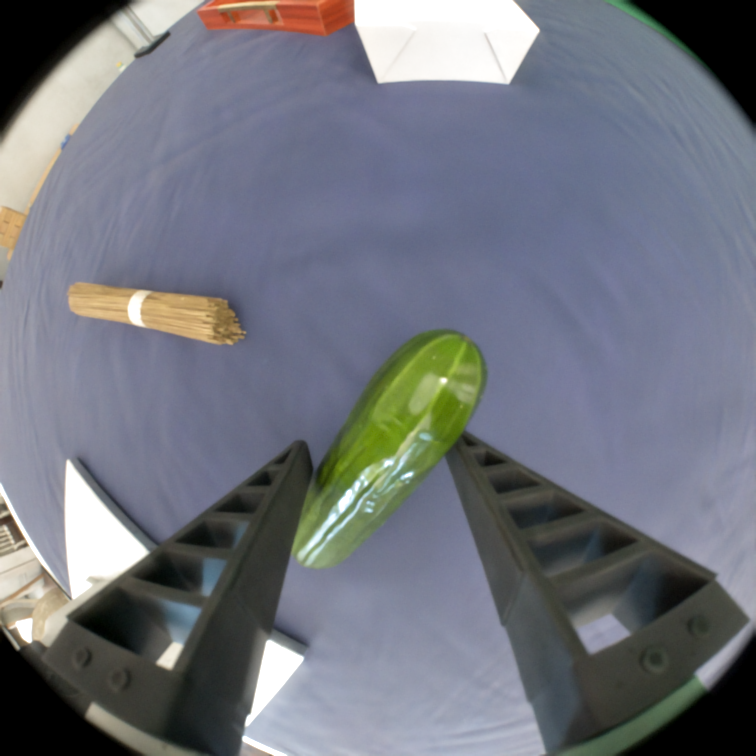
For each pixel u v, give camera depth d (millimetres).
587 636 147
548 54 152
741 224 130
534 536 51
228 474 174
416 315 163
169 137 188
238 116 179
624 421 150
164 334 181
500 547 55
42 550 213
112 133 203
